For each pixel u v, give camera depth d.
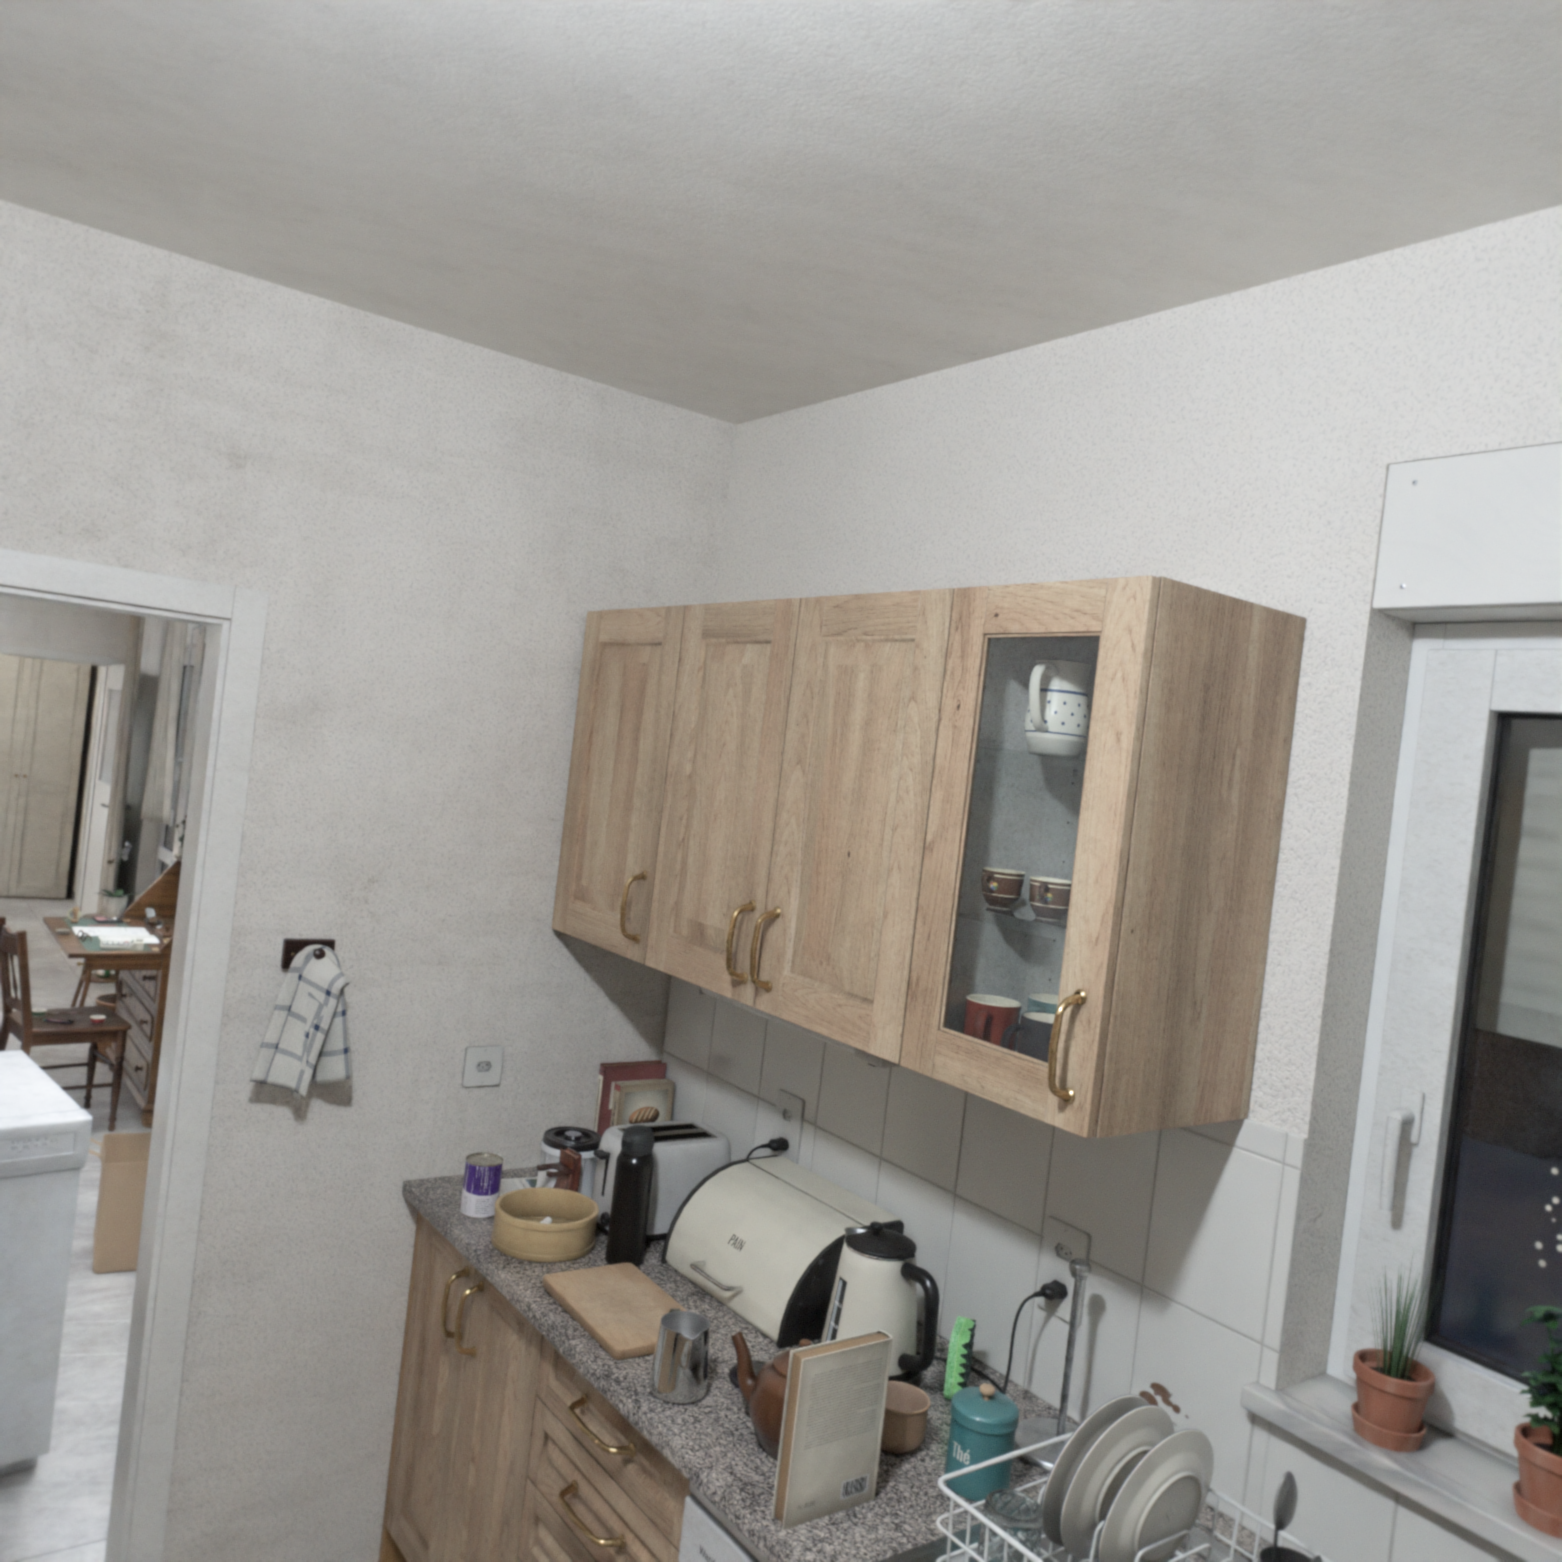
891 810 1.950
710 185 1.778
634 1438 1.954
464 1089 2.754
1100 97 1.442
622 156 1.721
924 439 2.486
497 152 1.752
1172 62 1.358
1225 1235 1.801
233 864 2.423
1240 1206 1.786
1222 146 1.518
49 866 10.785
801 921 2.104
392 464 2.561
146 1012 5.593
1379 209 1.628
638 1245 2.373
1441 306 1.675
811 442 2.789
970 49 1.377
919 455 2.494
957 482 2.399
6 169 2.006
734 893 2.267
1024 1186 2.106
